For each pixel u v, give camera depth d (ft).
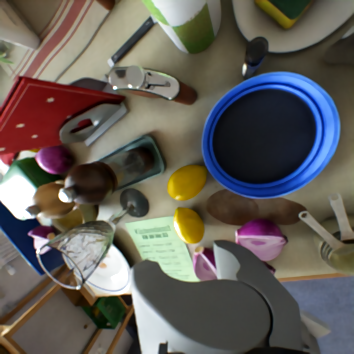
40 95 0.600
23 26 0.945
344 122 0.744
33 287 5.000
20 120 0.661
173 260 1.385
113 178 0.724
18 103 0.578
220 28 0.754
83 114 0.849
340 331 4.022
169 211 1.218
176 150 1.030
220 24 0.749
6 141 0.735
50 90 0.605
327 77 0.707
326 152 0.747
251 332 0.230
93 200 0.655
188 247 1.290
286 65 0.732
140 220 1.339
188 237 1.004
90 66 1.000
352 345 4.065
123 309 6.000
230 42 0.761
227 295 0.300
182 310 0.281
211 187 1.050
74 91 0.682
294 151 0.832
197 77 0.852
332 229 0.827
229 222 1.100
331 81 0.708
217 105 0.806
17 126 0.684
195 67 0.839
